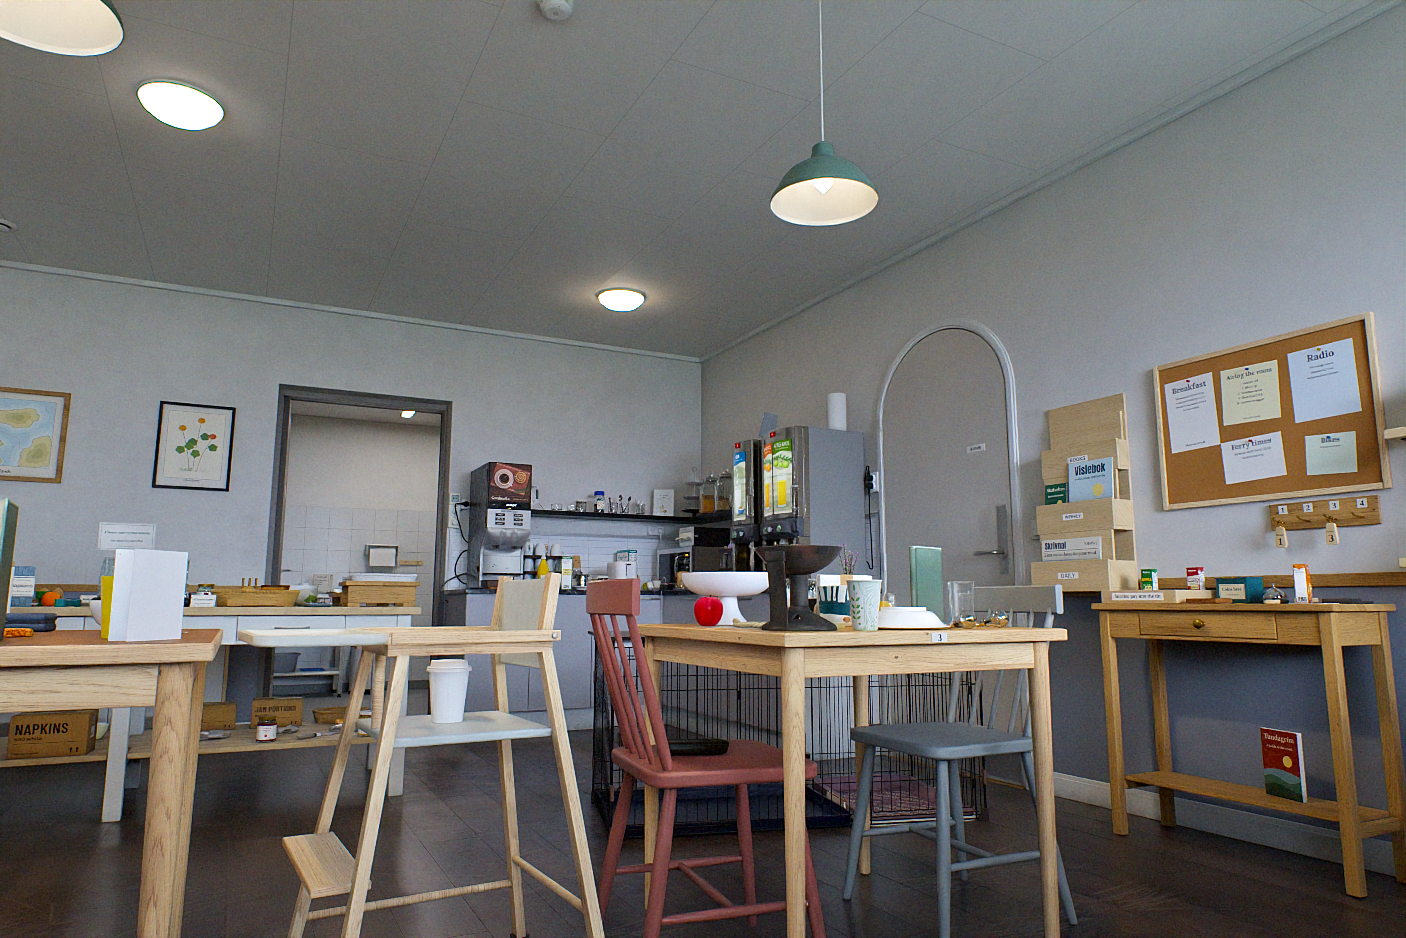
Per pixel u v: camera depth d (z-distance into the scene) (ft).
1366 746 9.007
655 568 21.705
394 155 12.577
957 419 14.503
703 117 11.578
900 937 7.071
